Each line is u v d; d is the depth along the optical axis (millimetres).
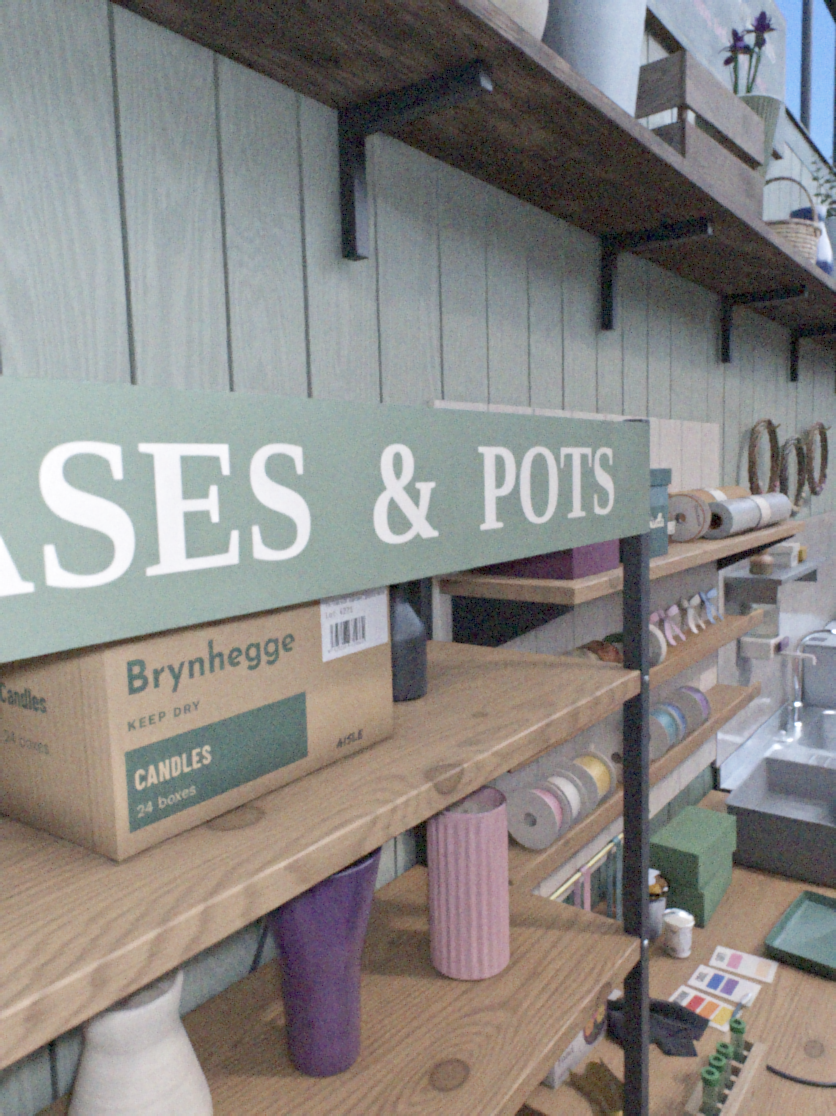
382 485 588
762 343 2650
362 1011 901
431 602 1263
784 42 2600
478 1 834
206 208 900
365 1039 857
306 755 670
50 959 428
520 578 1207
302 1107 767
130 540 427
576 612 1614
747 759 2626
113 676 520
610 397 1748
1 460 372
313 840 557
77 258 784
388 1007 907
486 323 1362
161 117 851
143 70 832
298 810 608
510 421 724
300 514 524
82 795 545
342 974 794
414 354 1204
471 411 675
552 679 961
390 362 1161
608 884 1607
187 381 890
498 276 1378
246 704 613
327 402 539
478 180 1318
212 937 483
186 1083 632
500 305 1387
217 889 495
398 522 604
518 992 926
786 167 2802
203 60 889
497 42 882
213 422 466
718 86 1477
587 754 1537
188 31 844
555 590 1123
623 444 920
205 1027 882
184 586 455
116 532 420
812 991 1474
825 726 3102
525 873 1241
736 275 2022
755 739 2692
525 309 1453
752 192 1633
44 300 760
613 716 1777
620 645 1612
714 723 1950
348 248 1052
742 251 1792
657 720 1729
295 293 1011
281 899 527
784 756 2664
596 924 1059
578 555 1181
